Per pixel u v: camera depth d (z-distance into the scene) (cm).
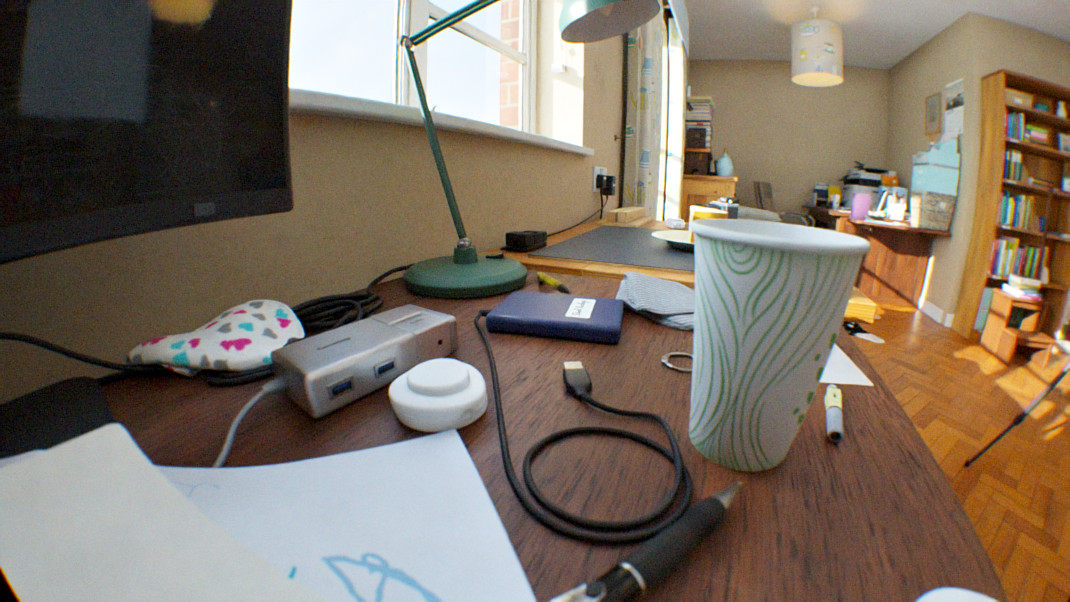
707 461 16.4
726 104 410.2
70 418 12.1
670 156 257.6
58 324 16.8
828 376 23.3
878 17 214.3
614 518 13.5
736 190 429.9
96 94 11.3
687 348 29.1
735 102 404.9
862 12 215.5
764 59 375.1
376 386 21.8
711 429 16.2
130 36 12.0
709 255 14.7
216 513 10.1
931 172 209.8
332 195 41.3
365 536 11.3
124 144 13.4
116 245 21.1
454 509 12.9
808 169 386.0
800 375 13.4
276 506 11.7
